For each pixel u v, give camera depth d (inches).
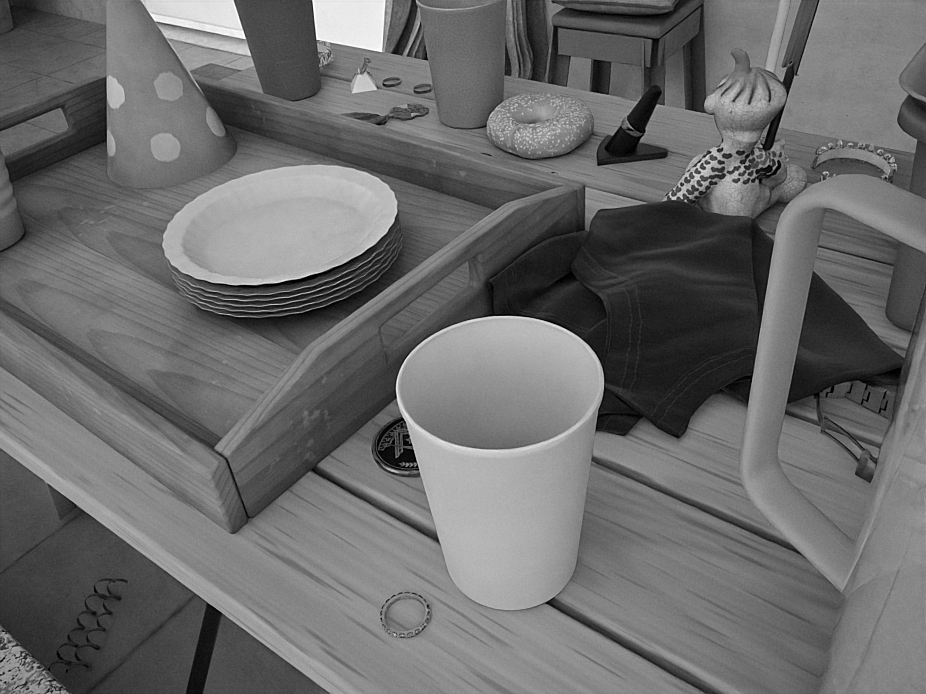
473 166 23.04
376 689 12.80
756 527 14.72
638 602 13.63
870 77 74.44
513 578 12.95
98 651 47.09
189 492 15.60
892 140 76.23
